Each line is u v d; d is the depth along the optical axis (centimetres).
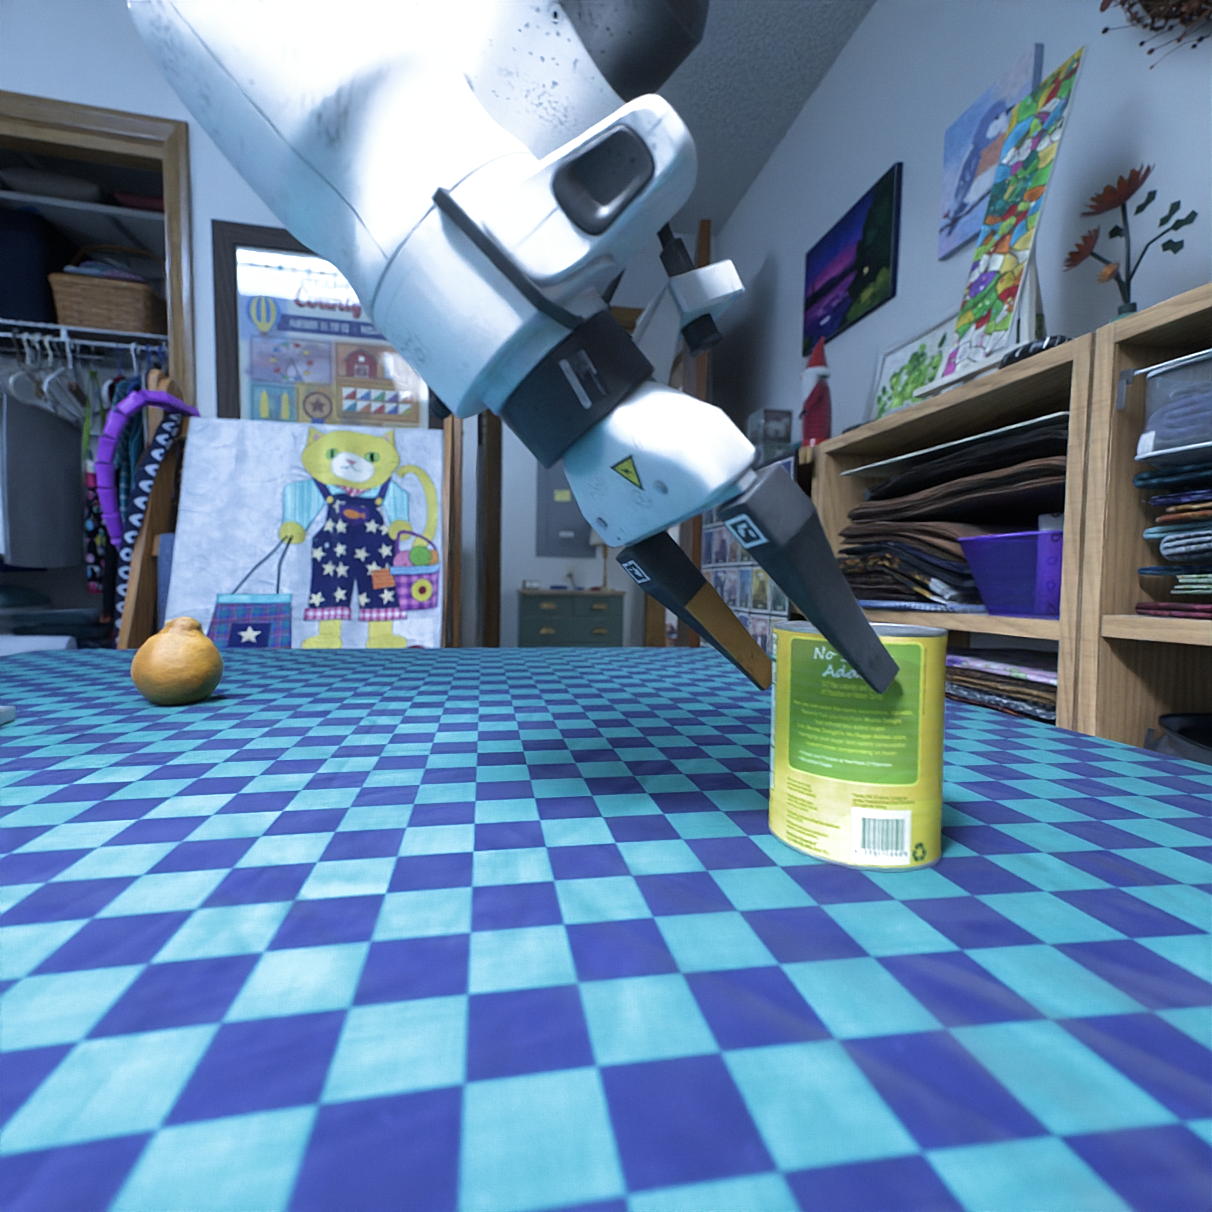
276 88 20.3
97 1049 16.5
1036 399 83.6
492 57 25.0
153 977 19.3
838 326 173.7
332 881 25.3
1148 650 66.9
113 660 89.2
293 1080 15.5
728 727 53.2
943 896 25.0
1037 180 91.0
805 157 197.6
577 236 21.1
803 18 169.6
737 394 245.8
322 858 27.3
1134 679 66.8
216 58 20.5
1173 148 94.1
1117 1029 17.9
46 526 195.0
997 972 20.3
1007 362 79.4
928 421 94.8
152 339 205.4
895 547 99.5
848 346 172.1
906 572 96.1
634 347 24.9
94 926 22.1
